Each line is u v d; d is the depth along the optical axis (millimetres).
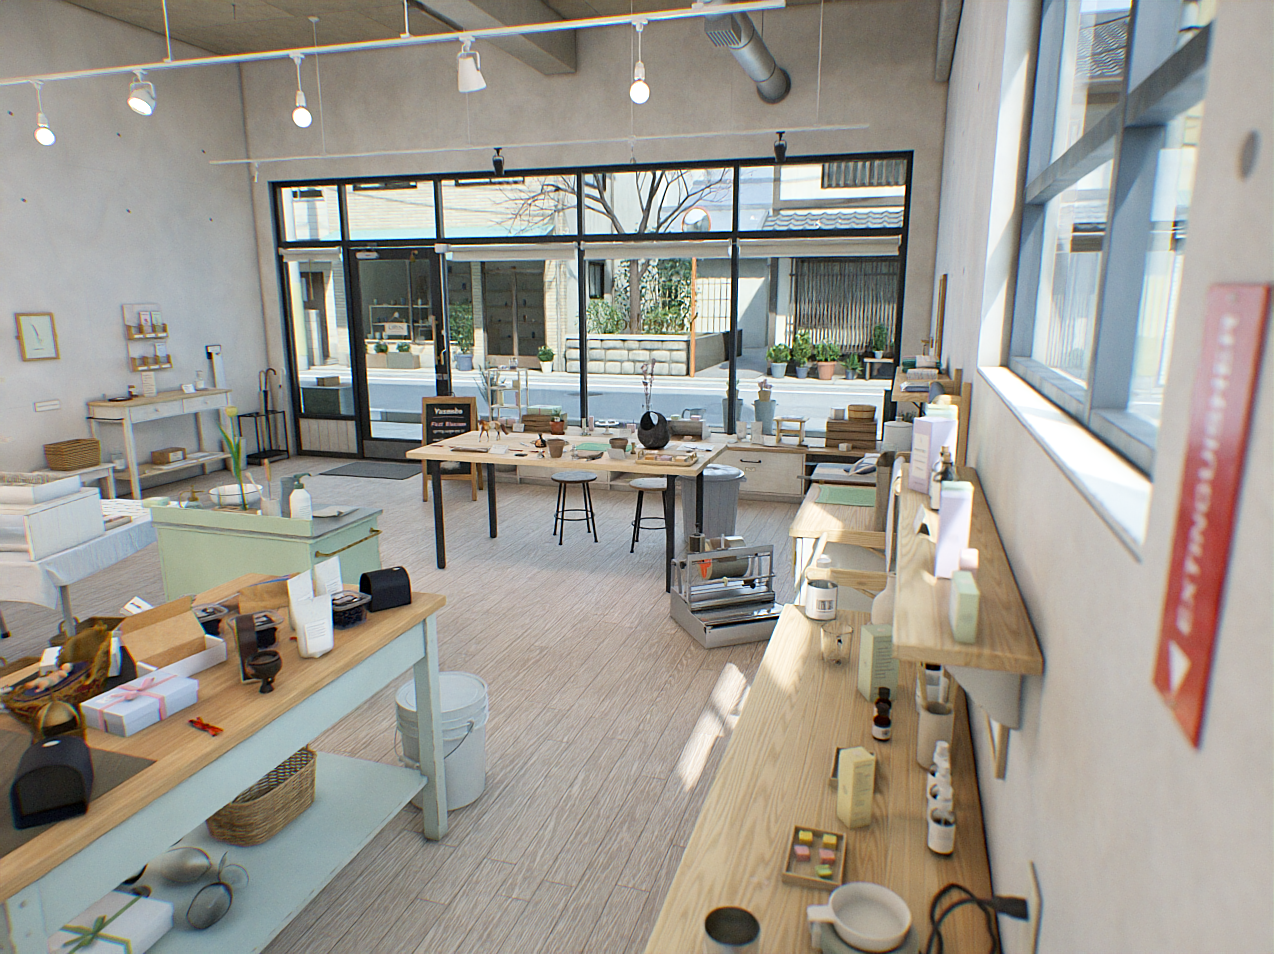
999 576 1240
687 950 1130
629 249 7431
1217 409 483
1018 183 2042
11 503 3146
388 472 8085
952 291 3687
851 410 6827
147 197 7261
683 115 7006
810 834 1343
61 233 6550
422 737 2585
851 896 1160
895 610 1109
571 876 2493
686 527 5793
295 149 8150
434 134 7694
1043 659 980
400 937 2258
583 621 4428
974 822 1401
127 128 7035
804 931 1163
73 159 6604
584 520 6393
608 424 7458
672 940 1147
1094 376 1149
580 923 2307
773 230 7044
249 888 2122
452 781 2784
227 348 8226
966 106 3566
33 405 6427
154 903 1983
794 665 1993
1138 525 684
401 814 2791
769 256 7082
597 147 7275
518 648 4093
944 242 5050
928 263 6686
